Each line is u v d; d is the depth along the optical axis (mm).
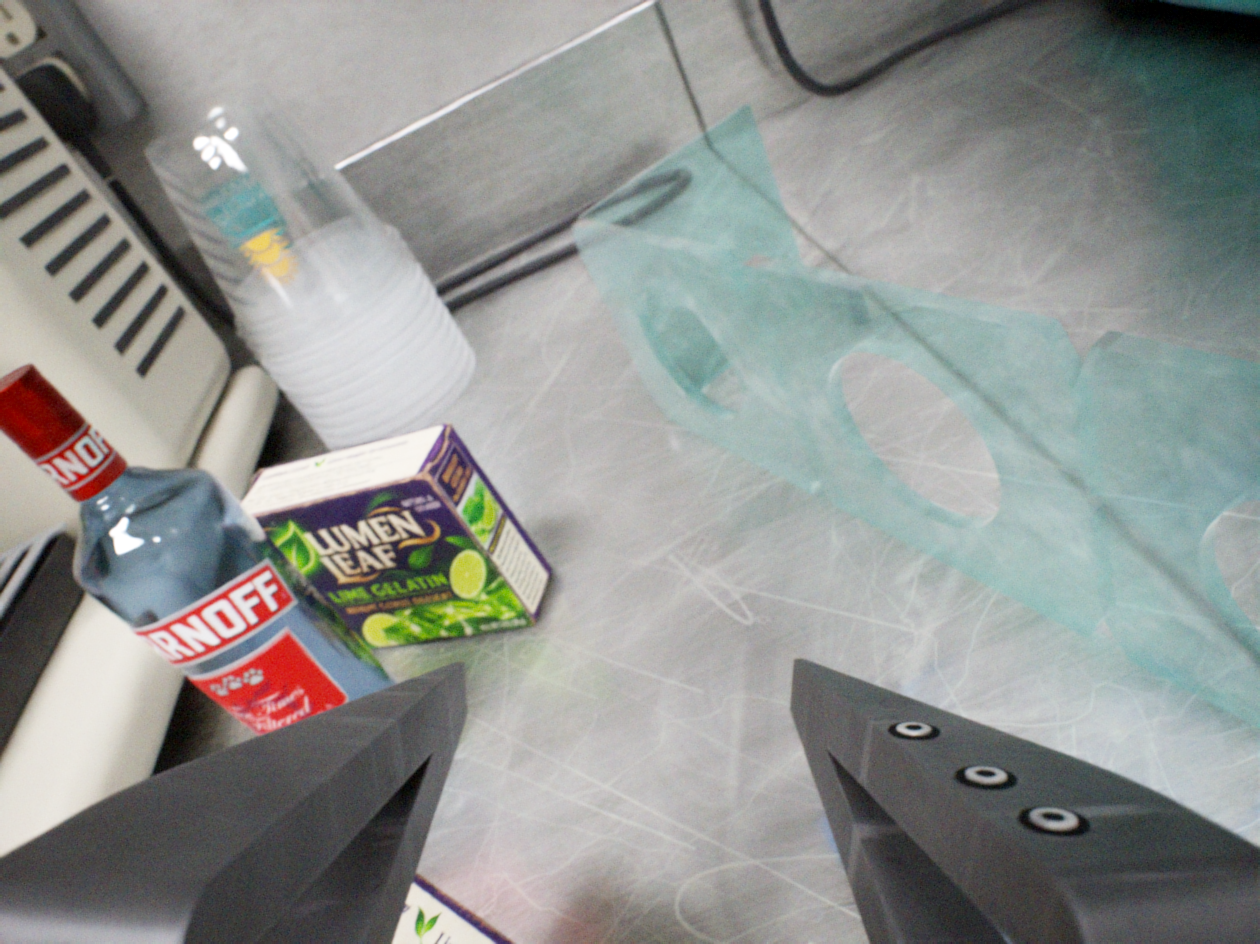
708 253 463
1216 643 194
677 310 428
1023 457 261
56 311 361
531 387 431
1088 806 80
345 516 272
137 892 67
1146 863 69
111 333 392
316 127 571
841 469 291
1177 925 65
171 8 520
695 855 209
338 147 580
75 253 391
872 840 113
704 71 564
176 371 431
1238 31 407
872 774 107
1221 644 194
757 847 204
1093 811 79
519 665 285
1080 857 71
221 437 445
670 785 227
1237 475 225
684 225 506
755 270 426
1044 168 385
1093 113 404
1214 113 361
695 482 319
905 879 108
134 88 533
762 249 440
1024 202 370
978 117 452
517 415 416
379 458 273
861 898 113
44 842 73
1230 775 173
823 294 382
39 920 65
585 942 204
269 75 549
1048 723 197
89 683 307
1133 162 358
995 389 289
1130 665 199
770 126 573
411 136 555
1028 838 75
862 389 319
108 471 198
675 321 421
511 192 586
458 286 591
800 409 326
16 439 187
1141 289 296
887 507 269
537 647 288
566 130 570
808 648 241
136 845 74
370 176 564
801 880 194
